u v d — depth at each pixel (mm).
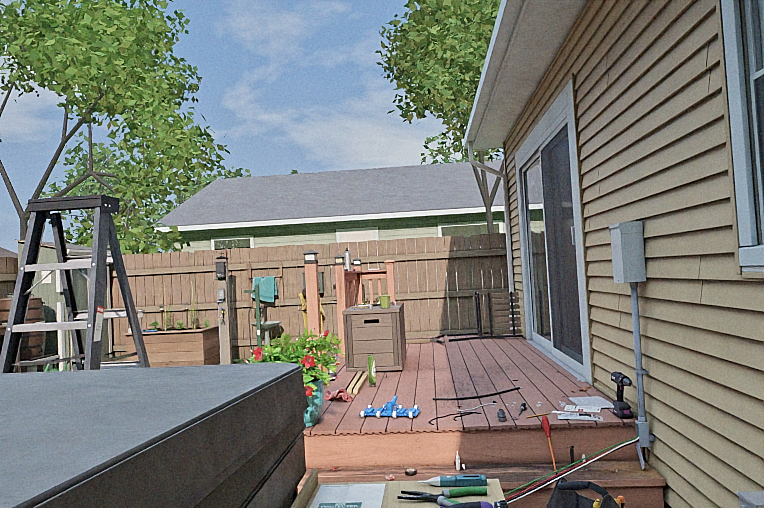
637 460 3057
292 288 8911
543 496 2864
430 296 8684
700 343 2367
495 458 3133
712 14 2142
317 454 3218
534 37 4164
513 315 6795
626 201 3131
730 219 2075
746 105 1945
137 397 959
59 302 7964
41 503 441
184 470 674
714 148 2187
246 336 8951
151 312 9096
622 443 3078
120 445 609
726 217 2105
